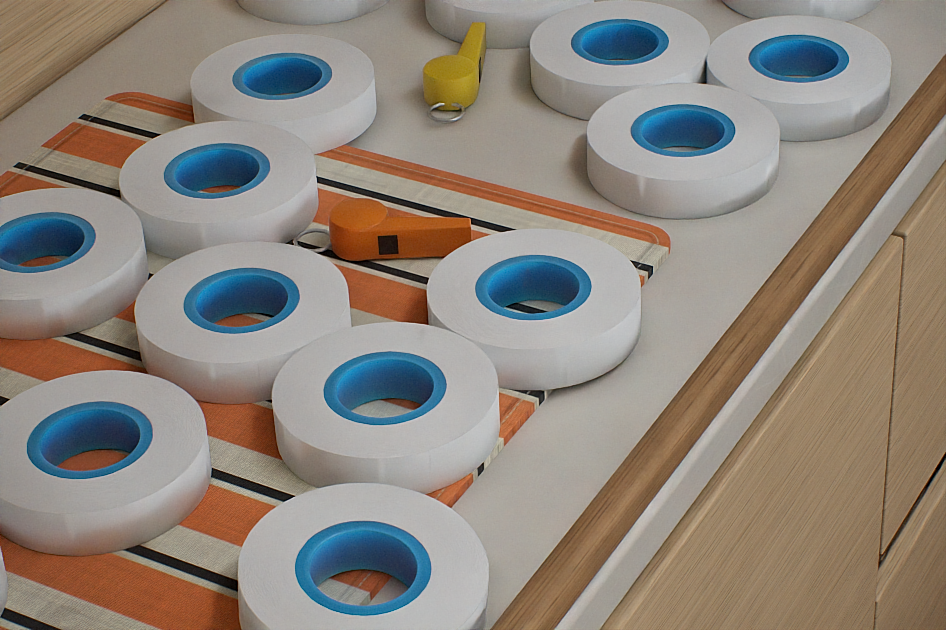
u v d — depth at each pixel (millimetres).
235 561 792
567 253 906
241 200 948
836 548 1080
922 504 1240
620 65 1037
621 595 805
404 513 780
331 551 773
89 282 903
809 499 1019
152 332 873
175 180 963
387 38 1108
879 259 1033
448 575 757
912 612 1254
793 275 900
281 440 830
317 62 1044
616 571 794
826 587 1082
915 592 1248
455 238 934
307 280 898
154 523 800
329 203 980
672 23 1068
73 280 904
